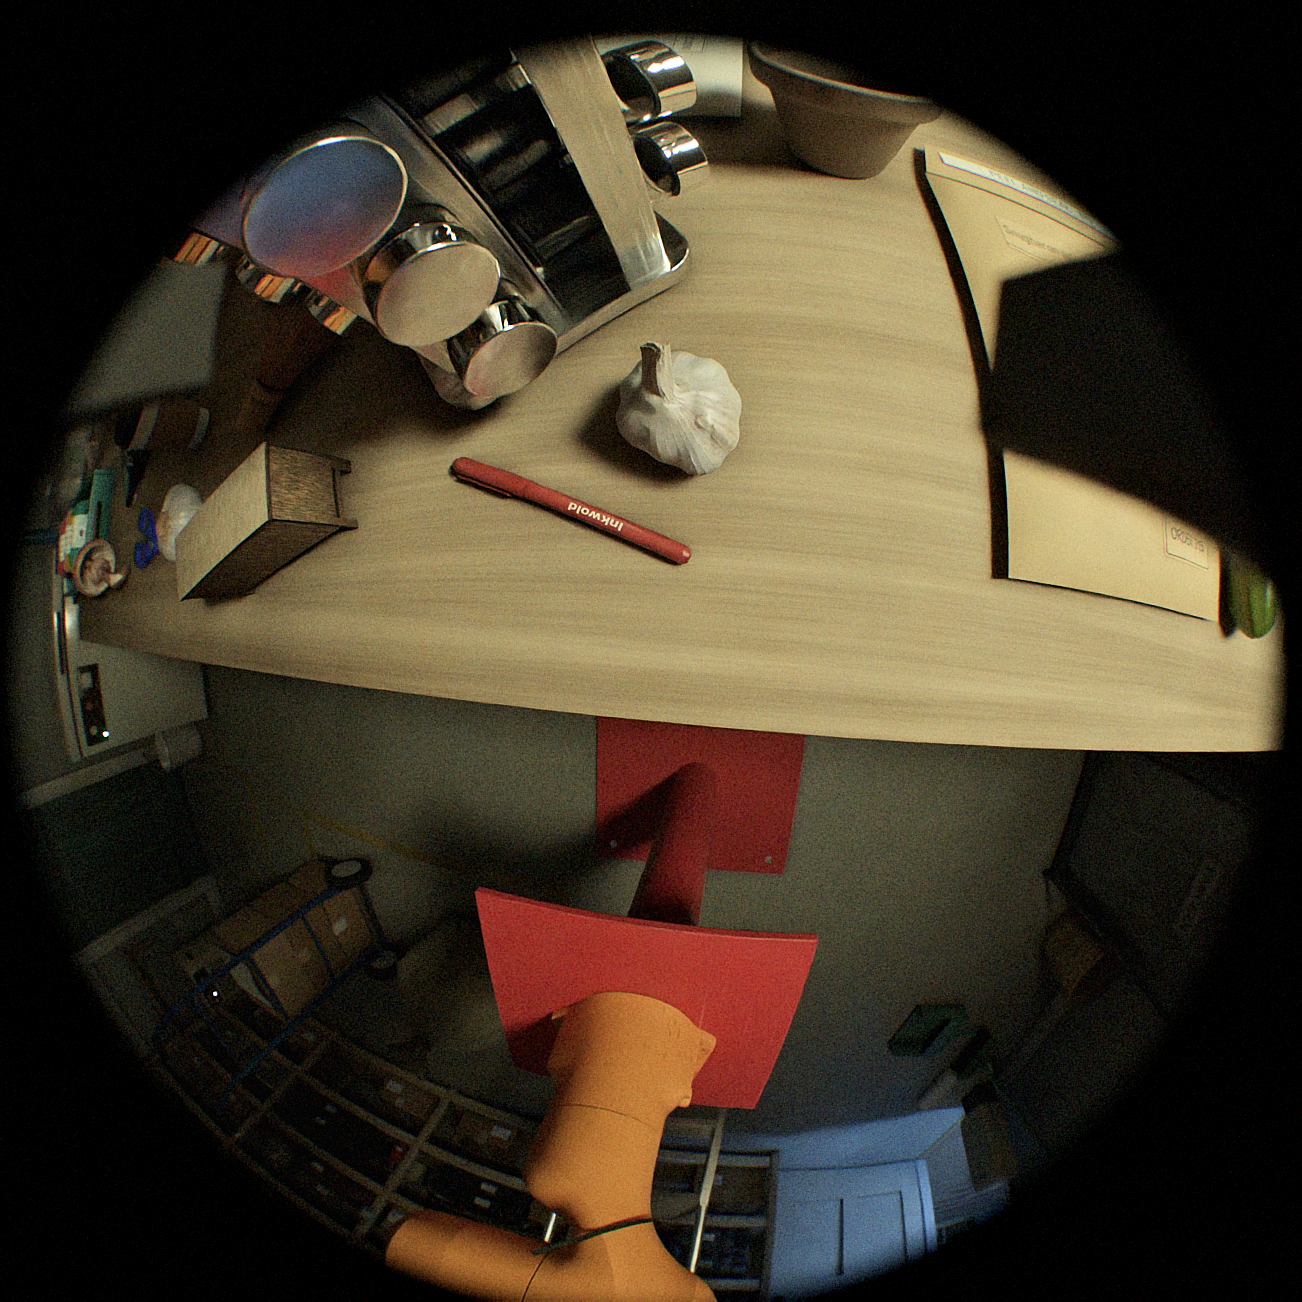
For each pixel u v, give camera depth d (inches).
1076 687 7.43
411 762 53.44
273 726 58.87
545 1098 64.07
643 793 47.46
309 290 9.20
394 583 10.05
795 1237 39.53
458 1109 66.83
